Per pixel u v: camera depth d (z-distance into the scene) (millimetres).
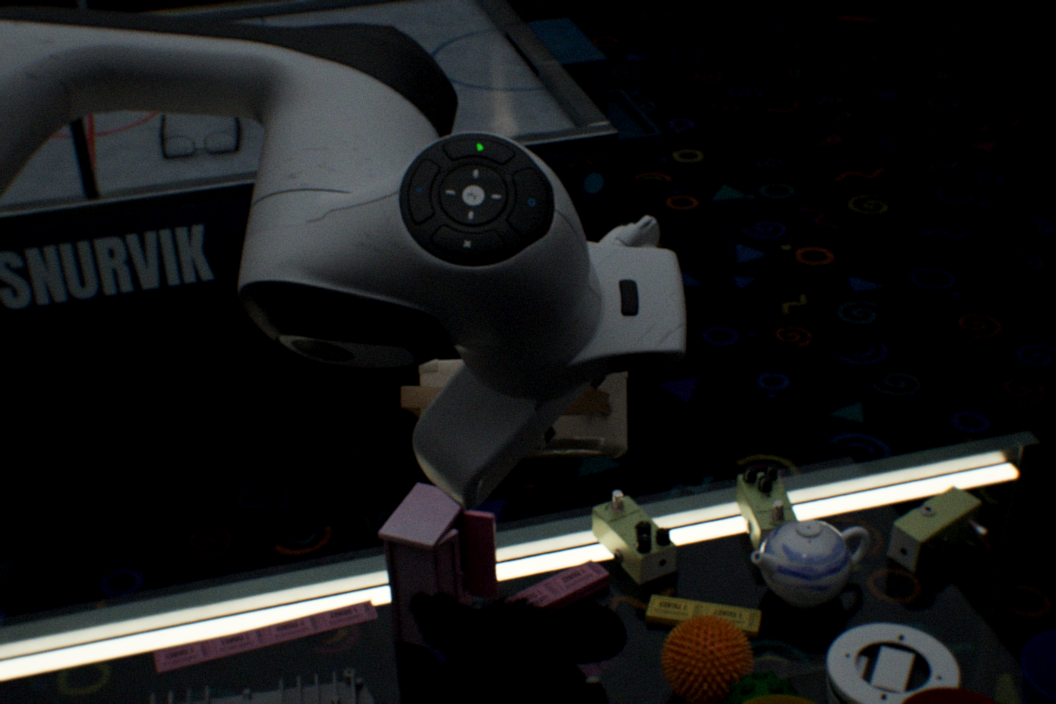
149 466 3192
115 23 736
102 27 734
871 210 4164
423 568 1287
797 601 1346
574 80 2882
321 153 734
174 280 2569
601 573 1398
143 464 3199
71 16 730
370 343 723
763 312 3684
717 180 4372
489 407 857
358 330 720
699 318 3669
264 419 3337
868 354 3496
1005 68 5092
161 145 2714
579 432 981
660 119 4794
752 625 1336
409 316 716
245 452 3226
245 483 3126
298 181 731
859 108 4821
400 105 752
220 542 2955
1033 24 5474
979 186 4278
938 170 4383
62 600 2816
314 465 3175
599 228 2742
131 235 2506
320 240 711
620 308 803
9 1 6125
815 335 3580
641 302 805
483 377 812
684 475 3101
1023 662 1149
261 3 3365
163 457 3220
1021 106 4791
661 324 803
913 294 3739
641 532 1400
